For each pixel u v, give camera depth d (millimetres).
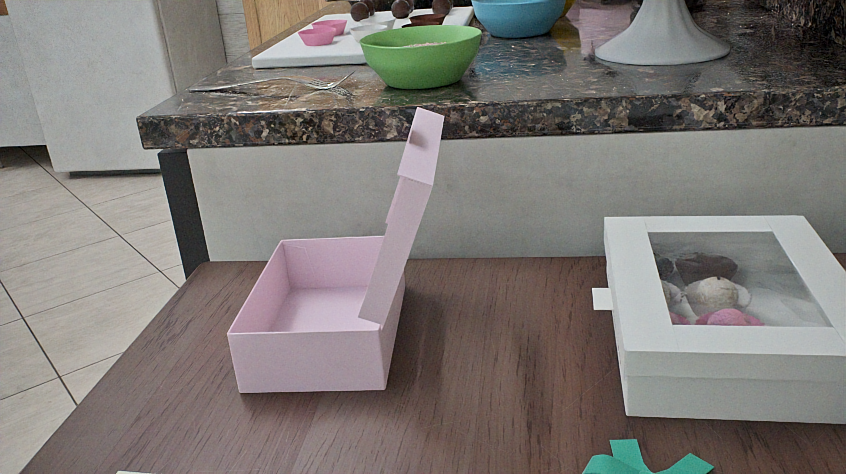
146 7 3036
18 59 3355
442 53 622
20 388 1901
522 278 579
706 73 629
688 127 586
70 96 3236
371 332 443
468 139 612
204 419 446
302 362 455
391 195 639
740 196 603
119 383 488
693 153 594
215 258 686
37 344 2096
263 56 789
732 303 491
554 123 597
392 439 417
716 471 377
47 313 2260
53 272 2526
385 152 624
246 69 794
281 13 3208
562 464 389
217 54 3653
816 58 650
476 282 578
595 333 500
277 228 666
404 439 416
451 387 457
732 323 453
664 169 602
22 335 2149
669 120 585
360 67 759
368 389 460
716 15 885
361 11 959
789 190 597
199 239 706
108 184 3334
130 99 3209
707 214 613
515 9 812
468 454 402
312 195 648
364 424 431
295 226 663
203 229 675
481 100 602
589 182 614
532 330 510
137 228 2832
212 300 583
